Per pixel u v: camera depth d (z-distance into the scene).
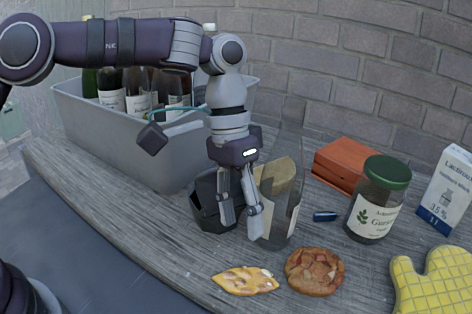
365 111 0.658
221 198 0.321
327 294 0.312
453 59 0.479
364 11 0.550
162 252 0.379
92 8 1.044
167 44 0.214
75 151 0.611
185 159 0.491
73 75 1.359
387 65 0.579
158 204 0.474
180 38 0.220
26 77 0.149
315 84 0.702
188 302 0.343
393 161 0.388
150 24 0.206
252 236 0.291
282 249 0.395
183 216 0.453
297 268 0.344
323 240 0.416
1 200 0.460
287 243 0.394
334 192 0.531
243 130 0.274
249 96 0.634
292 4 0.637
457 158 0.368
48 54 0.156
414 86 0.562
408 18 0.500
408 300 0.275
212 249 0.394
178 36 0.219
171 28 0.213
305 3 0.619
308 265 0.346
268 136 0.735
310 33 0.648
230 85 0.258
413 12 0.487
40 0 1.305
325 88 0.692
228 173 0.316
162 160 0.447
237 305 0.310
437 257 0.333
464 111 0.508
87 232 0.435
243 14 0.718
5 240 0.368
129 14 0.938
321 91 0.701
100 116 0.487
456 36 0.452
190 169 0.519
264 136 0.734
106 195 0.480
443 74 0.508
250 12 0.708
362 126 0.682
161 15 0.869
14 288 0.195
